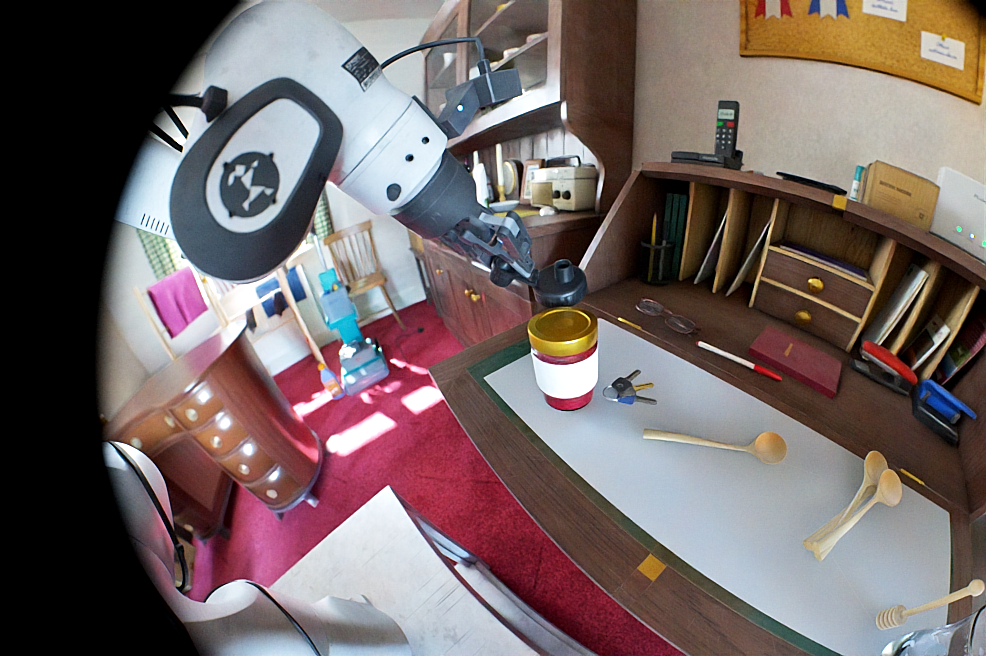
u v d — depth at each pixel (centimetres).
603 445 28.7
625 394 34.3
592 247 54.9
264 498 51.5
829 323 44.9
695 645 13.1
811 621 12.5
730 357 40.8
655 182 57.7
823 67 29.3
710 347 42.5
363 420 113.7
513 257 26.5
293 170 6.1
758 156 54.3
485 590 54.5
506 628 23.3
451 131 17.7
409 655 16.7
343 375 127.0
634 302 56.2
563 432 30.0
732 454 27.5
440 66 91.5
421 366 151.4
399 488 88.5
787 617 13.4
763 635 12.8
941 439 24.2
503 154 117.6
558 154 94.4
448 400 33.2
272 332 120.3
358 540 28.0
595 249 54.5
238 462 40.7
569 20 36.8
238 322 52.5
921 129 21.7
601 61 49.8
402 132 11.5
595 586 68.7
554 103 53.0
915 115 20.9
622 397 34.5
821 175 45.7
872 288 35.7
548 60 45.1
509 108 62.5
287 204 6.6
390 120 10.4
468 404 32.9
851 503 18.9
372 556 26.8
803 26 24.6
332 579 21.3
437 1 71.6
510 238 22.6
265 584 33.7
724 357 41.8
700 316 52.3
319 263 141.5
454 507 86.5
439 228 19.6
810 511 21.0
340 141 8.3
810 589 14.8
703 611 15.3
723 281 63.4
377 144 10.7
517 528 83.2
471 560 59.4
